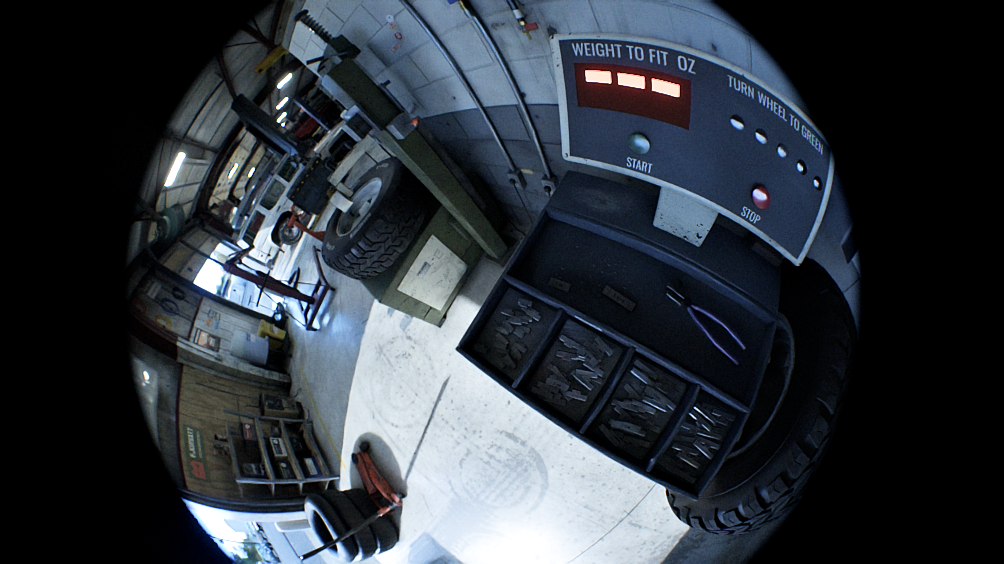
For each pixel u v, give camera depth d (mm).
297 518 1022
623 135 248
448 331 1686
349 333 2226
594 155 307
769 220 138
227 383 1580
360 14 285
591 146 298
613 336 393
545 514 969
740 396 243
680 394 316
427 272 1402
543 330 478
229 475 622
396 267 1248
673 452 279
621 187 466
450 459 1342
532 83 558
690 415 290
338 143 4247
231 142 2755
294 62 2732
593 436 367
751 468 116
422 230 1258
